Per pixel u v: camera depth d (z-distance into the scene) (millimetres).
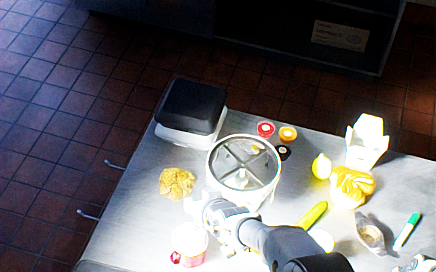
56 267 2658
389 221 1866
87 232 2774
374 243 1775
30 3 3779
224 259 1760
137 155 1986
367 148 2008
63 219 2812
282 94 3376
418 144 3189
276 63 3532
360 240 1780
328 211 1880
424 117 3312
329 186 1940
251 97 3352
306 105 3331
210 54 3556
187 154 1997
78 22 3685
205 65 3496
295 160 2000
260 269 1745
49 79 3373
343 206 1883
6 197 2874
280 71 3491
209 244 1789
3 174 2957
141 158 1979
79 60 3478
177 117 1911
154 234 1803
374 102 3367
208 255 1766
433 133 3242
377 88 3437
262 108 3303
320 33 3393
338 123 3258
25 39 3570
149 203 1870
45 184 2930
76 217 2821
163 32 3654
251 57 3555
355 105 3347
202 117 1908
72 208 2851
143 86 3370
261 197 1883
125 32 3646
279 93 3380
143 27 3673
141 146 2010
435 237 1837
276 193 1914
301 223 1811
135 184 1913
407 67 3557
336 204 1897
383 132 3231
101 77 3400
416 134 3232
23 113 3209
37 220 2803
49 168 2991
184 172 1912
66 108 3243
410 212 1890
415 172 1990
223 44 3580
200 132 1912
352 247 1803
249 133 2065
